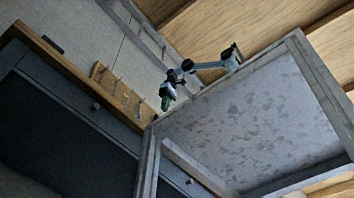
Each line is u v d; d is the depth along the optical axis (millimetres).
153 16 2727
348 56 2948
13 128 857
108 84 1676
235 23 2749
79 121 831
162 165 1036
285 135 828
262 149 871
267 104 756
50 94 778
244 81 663
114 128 919
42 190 1071
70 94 836
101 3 2030
